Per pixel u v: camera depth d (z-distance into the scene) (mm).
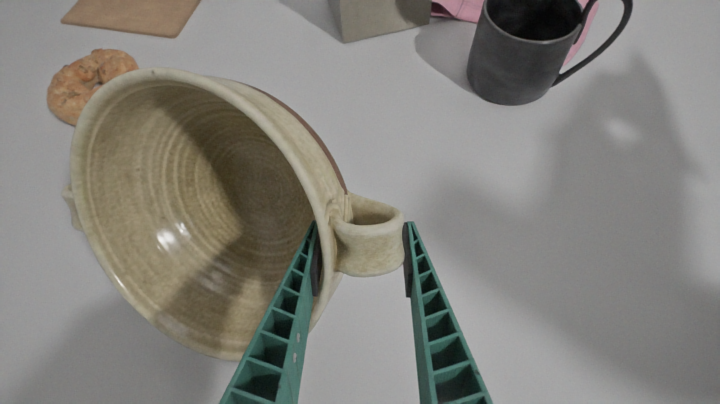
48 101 375
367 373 275
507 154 359
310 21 459
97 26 463
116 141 185
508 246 317
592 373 270
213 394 273
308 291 148
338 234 149
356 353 282
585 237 318
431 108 389
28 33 466
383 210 162
